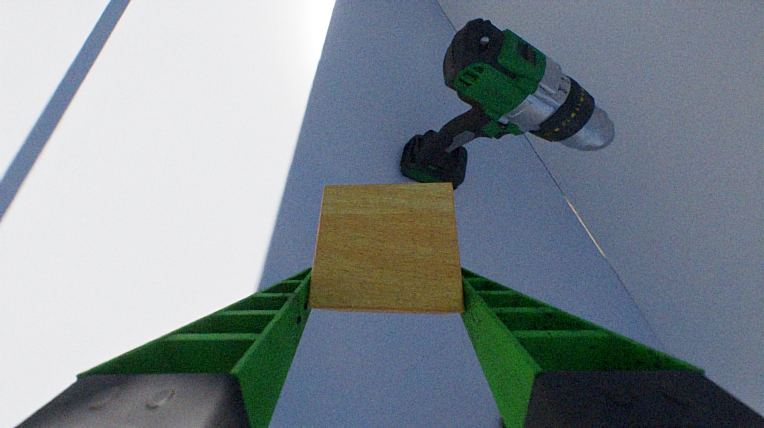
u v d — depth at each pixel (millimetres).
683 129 359
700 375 55
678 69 334
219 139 318
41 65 270
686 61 325
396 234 115
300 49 386
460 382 367
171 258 275
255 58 357
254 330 85
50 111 264
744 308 416
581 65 406
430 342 363
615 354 69
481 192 459
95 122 276
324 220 122
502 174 488
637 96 376
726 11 285
